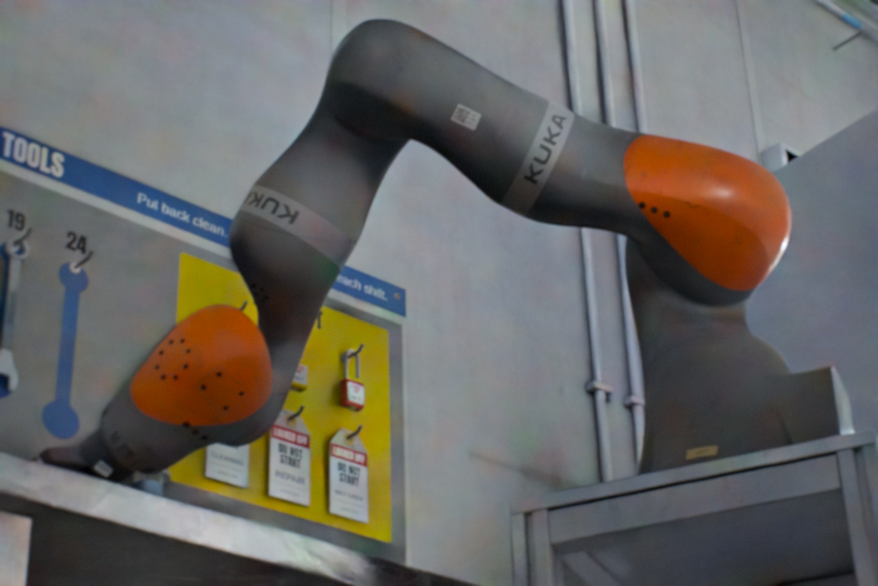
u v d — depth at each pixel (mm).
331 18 3056
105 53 2644
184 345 1897
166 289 2518
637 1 3818
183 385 1885
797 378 1891
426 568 2677
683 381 1897
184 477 2402
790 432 1848
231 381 1885
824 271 3230
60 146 2508
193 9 2819
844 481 1663
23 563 1601
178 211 2595
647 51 3762
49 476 1617
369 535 2600
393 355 2795
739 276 1988
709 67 3923
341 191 1951
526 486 2916
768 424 1855
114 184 2529
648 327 2017
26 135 2473
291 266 1925
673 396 1896
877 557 1624
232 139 2760
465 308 2992
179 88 2724
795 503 1689
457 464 2820
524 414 2987
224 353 1880
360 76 1929
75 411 2320
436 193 3063
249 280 1971
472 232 3089
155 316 2483
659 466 1850
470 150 1970
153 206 2564
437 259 2992
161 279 2519
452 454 2821
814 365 3179
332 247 1945
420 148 3082
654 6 3862
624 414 3184
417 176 3045
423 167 3067
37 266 2373
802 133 4106
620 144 1999
